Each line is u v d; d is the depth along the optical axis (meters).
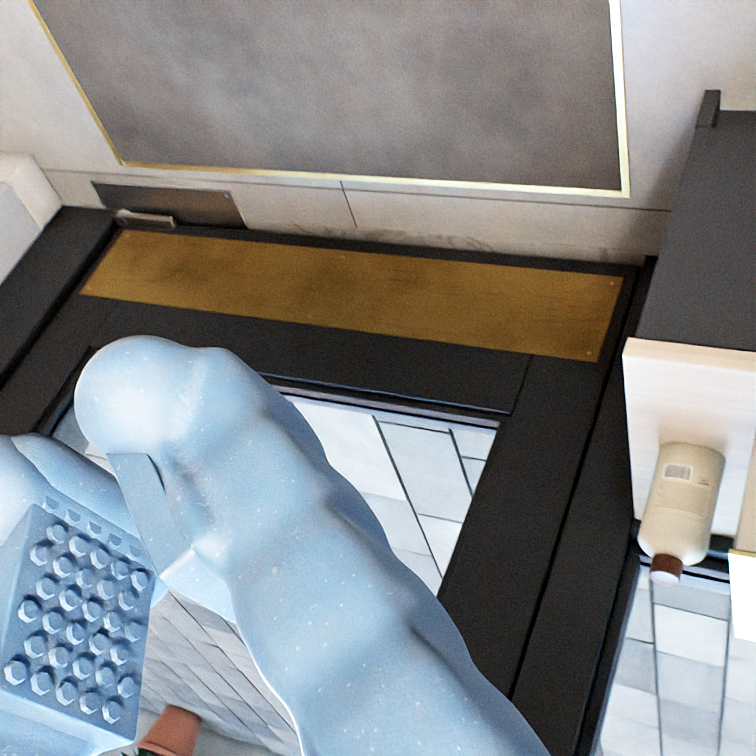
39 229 1.869
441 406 1.395
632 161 1.326
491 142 1.384
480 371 1.408
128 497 0.122
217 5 1.364
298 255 1.667
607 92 1.247
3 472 0.131
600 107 1.270
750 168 1.090
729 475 1.037
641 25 1.160
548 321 1.436
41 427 1.566
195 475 0.119
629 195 1.372
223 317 1.615
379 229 1.630
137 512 0.119
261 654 0.099
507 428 1.333
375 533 0.119
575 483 1.258
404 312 1.519
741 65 1.154
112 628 0.136
